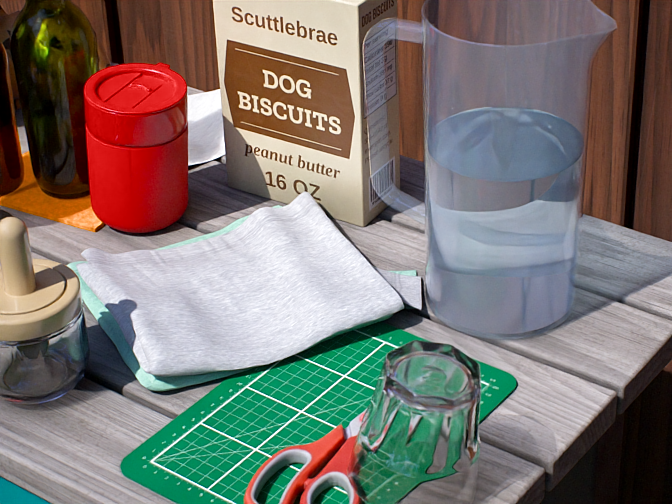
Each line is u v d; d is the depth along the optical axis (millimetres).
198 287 1209
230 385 1128
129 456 1065
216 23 1289
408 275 1241
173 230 1314
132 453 1067
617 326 1178
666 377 1640
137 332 1135
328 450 1047
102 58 1460
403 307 1171
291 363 1148
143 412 1108
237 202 1350
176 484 1039
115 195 1282
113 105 1244
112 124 1243
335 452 1052
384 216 1328
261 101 1303
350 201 1302
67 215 1333
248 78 1299
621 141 1518
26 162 1414
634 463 1724
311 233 1265
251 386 1126
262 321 1175
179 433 1084
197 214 1335
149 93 1270
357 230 1305
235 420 1094
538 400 1106
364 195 1293
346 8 1208
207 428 1088
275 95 1291
